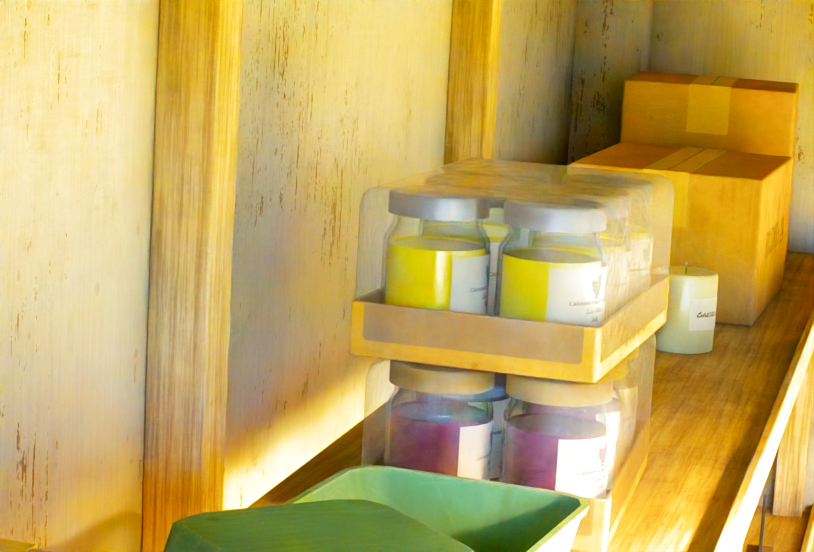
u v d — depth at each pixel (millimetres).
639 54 2579
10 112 1039
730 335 2037
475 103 1947
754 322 2116
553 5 2434
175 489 1265
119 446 1229
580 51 2597
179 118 1229
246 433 1463
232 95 1245
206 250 1237
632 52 2580
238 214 1401
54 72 1087
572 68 2596
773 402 1741
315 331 1606
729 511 1349
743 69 2630
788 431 2642
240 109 1384
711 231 2086
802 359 1912
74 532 1173
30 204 1074
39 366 1105
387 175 1771
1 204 1040
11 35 1031
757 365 1895
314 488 1114
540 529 1133
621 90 2591
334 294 1647
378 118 1725
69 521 1164
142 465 1269
